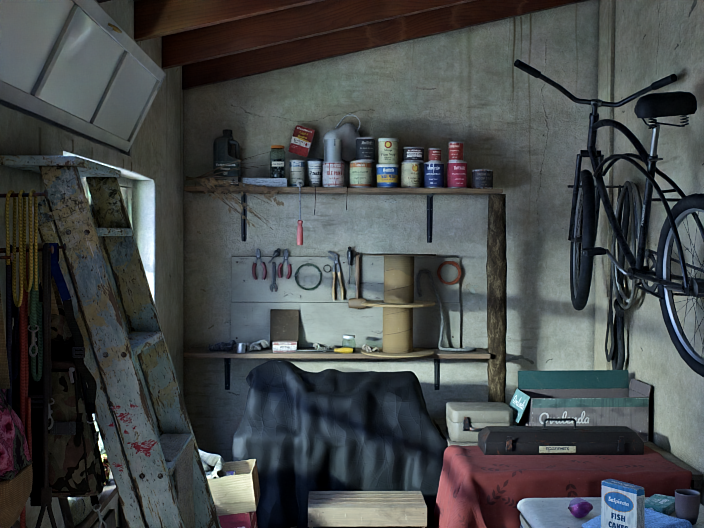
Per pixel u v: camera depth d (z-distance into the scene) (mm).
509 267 4956
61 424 2003
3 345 1818
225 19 3608
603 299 4816
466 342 4962
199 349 4821
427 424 4156
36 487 2007
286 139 4900
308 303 4911
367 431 4118
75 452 2022
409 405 4232
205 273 4909
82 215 2126
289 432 4131
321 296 4912
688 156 3760
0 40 2038
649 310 4200
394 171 4683
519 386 4304
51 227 2125
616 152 4685
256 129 4894
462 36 4911
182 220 4853
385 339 4699
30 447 1973
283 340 4852
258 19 4212
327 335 4919
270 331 4863
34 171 2324
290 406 4223
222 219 4903
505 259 4734
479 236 4946
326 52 4833
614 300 4435
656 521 2995
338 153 4681
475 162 4933
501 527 3541
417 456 4119
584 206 4123
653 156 3579
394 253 4901
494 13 4852
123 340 2138
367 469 4118
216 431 4937
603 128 4832
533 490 3531
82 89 2730
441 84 4915
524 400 4124
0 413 1748
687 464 3753
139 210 4065
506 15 4854
